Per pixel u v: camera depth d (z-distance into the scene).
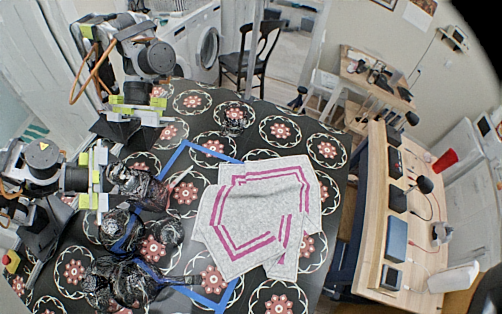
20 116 1.957
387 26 1.077
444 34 0.698
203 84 0.909
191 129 0.785
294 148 0.743
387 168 0.648
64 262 0.570
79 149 0.736
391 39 1.158
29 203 0.518
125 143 0.462
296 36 2.936
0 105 1.591
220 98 0.862
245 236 0.570
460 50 0.669
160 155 0.734
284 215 0.608
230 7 1.581
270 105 0.843
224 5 1.579
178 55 1.342
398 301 0.488
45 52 0.587
